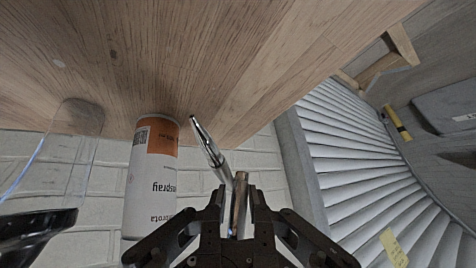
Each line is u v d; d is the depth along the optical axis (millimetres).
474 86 1444
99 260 248
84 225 261
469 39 1035
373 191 793
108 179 322
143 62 123
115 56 113
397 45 879
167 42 110
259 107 206
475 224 1491
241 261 68
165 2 83
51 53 99
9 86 123
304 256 80
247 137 300
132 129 229
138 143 177
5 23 83
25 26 84
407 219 849
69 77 122
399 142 1970
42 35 88
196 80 151
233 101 189
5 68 108
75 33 89
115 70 126
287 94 184
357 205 631
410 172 1481
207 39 112
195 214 108
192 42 113
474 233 1209
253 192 136
